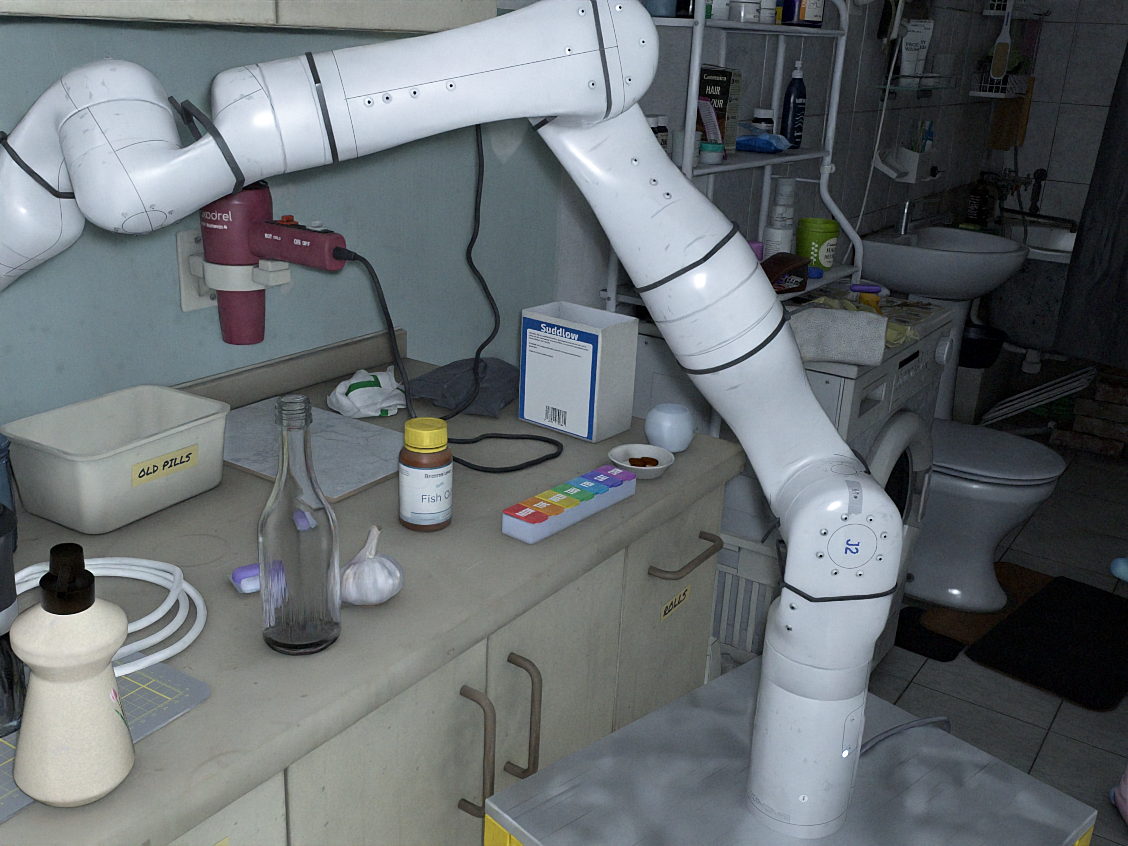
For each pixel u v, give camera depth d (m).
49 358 1.229
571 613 1.162
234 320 1.311
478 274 1.361
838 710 0.919
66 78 0.666
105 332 1.280
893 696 2.472
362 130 0.708
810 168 2.888
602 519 1.175
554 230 1.992
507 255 1.892
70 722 0.686
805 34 2.223
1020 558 3.185
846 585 0.877
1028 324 4.123
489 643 1.041
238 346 1.448
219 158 0.676
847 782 0.959
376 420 1.434
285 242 1.236
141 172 0.654
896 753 1.085
